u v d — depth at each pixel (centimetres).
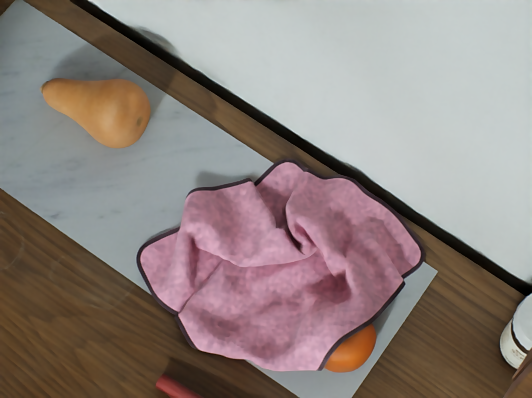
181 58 128.4
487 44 91.3
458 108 101.6
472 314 117.9
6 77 126.2
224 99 130.1
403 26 96.7
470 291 118.8
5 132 123.7
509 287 119.1
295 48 111.0
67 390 113.7
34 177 121.9
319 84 113.8
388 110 109.5
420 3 92.5
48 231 119.9
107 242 119.5
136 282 118.0
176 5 119.0
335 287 118.1
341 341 110.6
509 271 120.5
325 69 110.7
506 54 90.8
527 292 121.8
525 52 89.0
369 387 114.8
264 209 119.3
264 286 117.6
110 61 127.3
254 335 115.2
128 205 121.1
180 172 122.6
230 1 111.4
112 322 116.5
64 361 114.8
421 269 119.4
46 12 129.5
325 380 114.8
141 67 127.3
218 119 125.2
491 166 105.9
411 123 108.8
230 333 114.9
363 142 117.8
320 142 123.9
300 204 119.2
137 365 114.9
